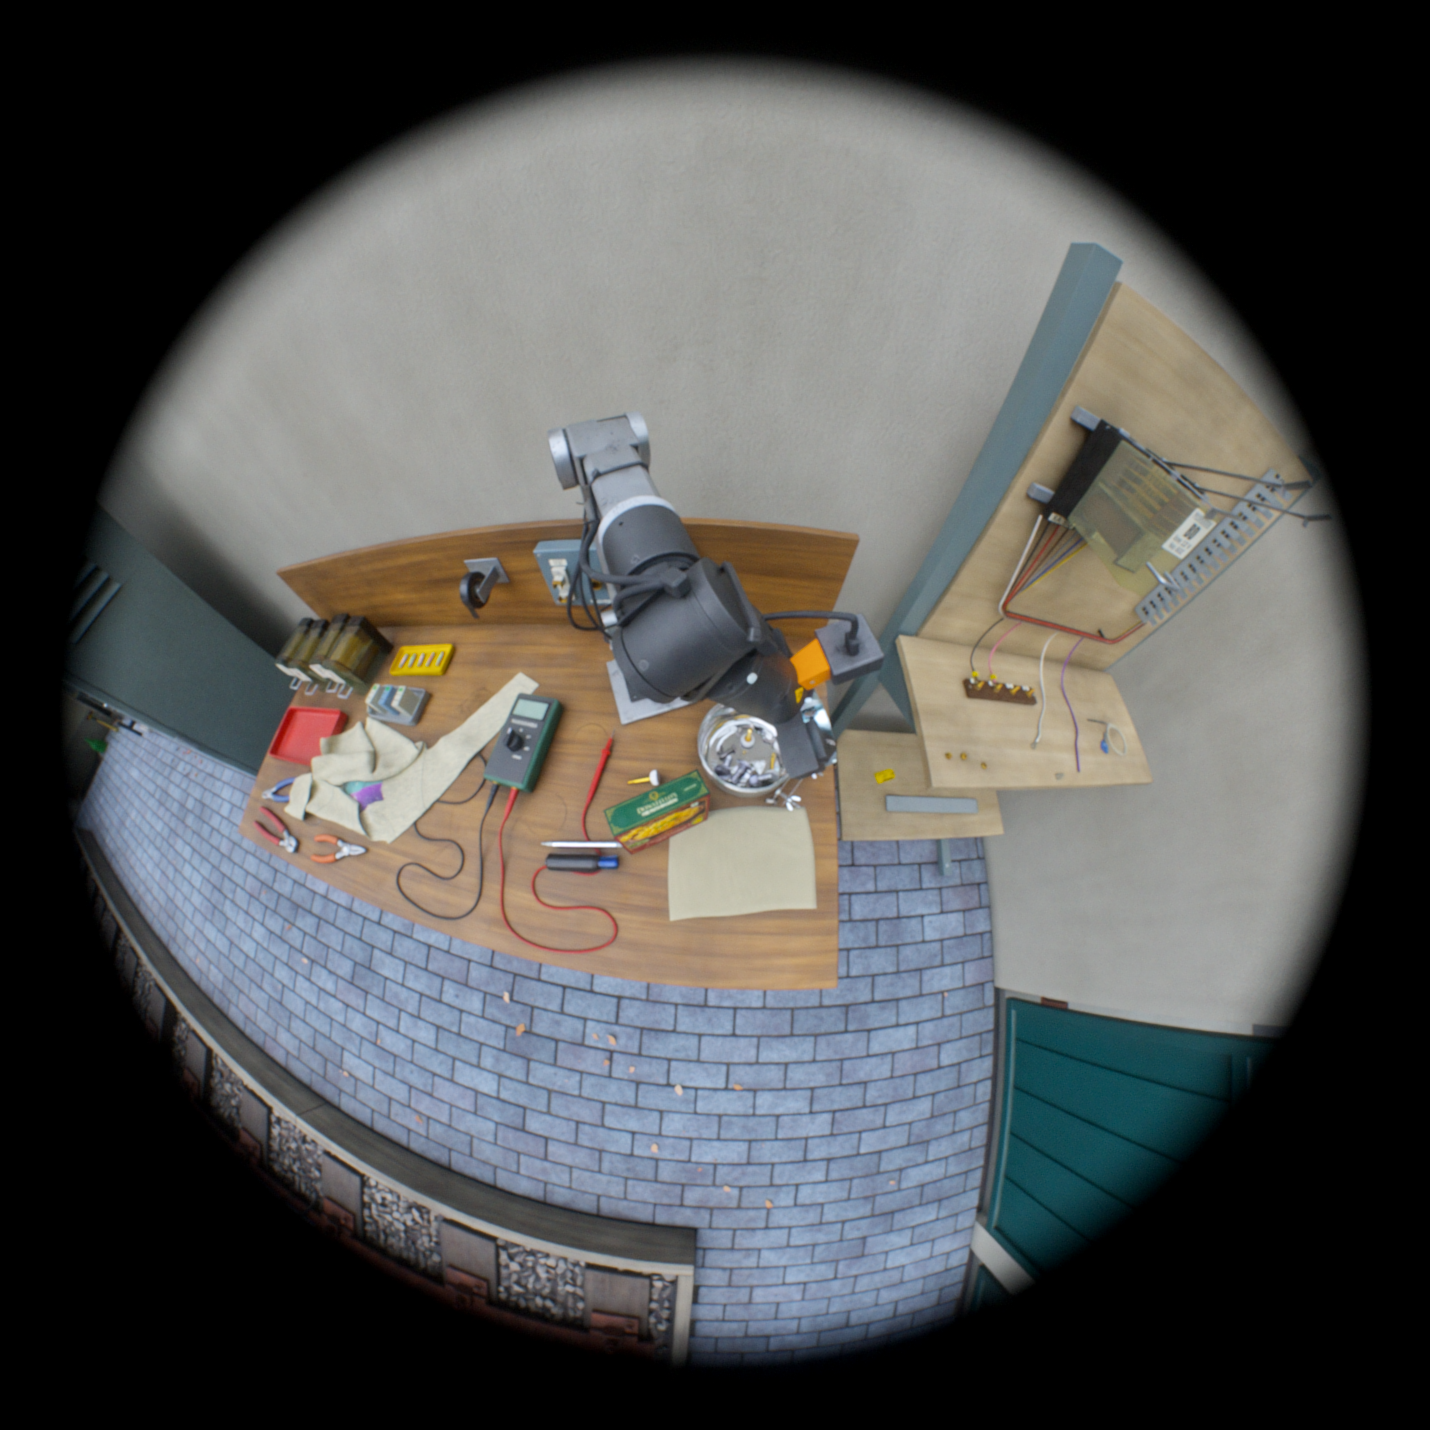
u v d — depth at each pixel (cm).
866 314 28.6
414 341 28.2
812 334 32.2
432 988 92.2
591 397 41.1
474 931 43.1
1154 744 56.9
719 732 60.8
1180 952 36.9
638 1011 97.3
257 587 67.1
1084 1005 85.5
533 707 57.8
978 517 38.3
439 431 42.2
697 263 25.1
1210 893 34.4
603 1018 95.1
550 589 59.0
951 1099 76.0
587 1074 84.4
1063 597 44.9
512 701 62.5
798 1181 64.6
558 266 24.1
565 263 23.9
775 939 45.3
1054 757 48.7
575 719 61.4
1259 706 29.3
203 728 51.6
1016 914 98.0
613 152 12.8
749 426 45.2
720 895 48.2
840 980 103.2
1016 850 106.0
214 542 47.4
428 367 32.3
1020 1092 64.1
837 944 44.8
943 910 113.8
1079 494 26.2
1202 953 31.5
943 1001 96.6
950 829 91.3
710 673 19.5
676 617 17.2
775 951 44.4
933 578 49.1
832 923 46.3
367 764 51.0
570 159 12.8
